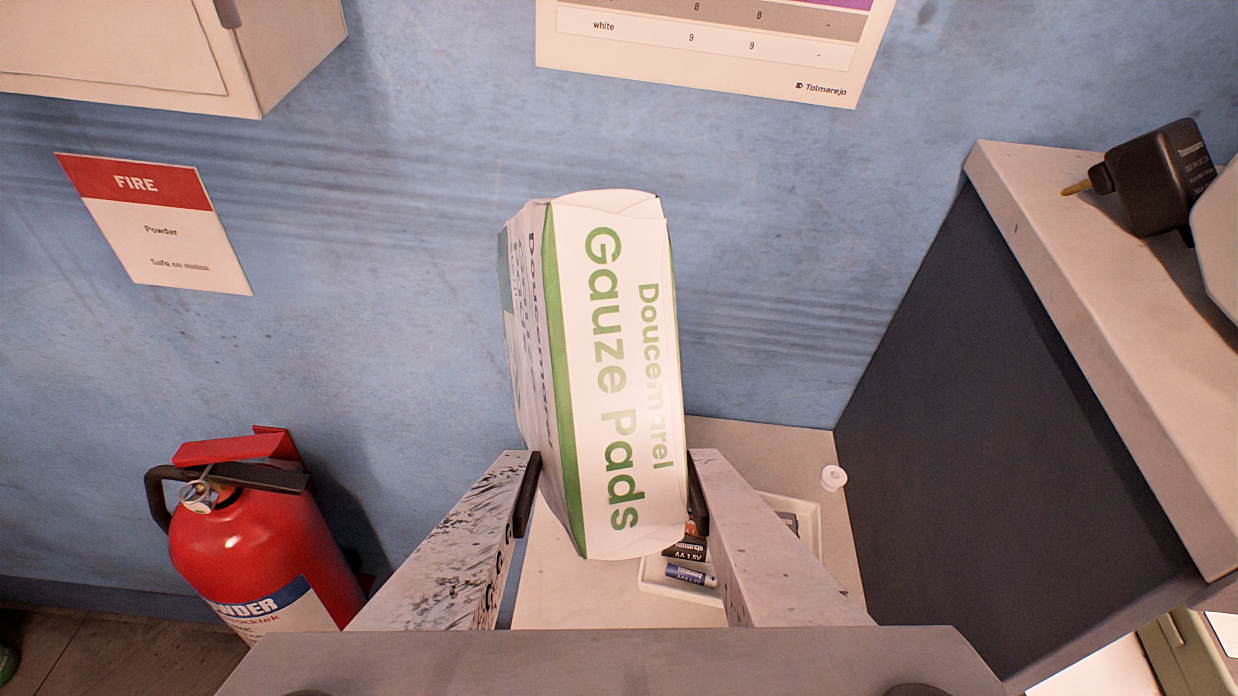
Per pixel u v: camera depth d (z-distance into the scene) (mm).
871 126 419
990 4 362
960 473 401
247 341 627
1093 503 289
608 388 116
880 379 539
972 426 393
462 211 495
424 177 475
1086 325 298
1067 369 316
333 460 773
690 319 557
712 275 520
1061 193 370
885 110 411
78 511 932
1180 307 303
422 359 625
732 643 51
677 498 123
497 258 202
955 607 390
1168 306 303
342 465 780
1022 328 355
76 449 804
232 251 540
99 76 310
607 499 119
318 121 450
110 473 842
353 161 471
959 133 418
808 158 439
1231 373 273
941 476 423
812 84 401
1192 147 324
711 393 626
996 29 372
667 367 119
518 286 152
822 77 398
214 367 661
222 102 316
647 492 121
